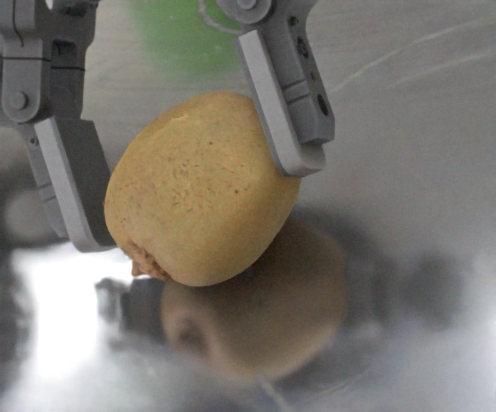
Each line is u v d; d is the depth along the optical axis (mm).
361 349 319
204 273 333
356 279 337
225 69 430
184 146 331
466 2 413
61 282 376
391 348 316
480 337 309
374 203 356
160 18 469
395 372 309
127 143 417
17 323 369
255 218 332
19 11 348
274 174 334
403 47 406
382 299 329
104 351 349
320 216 360
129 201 334
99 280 371
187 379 331
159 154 333
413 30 411
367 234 348
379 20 421
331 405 309
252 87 329
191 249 328
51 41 355
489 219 337
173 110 347
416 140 370
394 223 348
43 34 351
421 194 353
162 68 444
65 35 362
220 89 423
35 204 409
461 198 346
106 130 427
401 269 334
